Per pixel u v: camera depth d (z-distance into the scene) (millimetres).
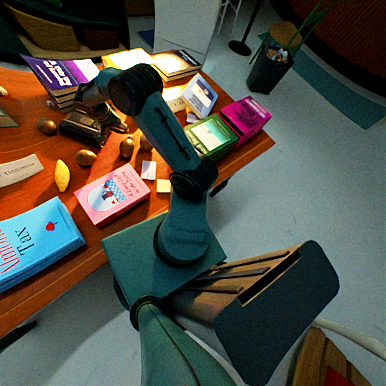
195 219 493
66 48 1834
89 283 1239
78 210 682
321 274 263
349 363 1254
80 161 708
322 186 2147
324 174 2240
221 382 83
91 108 522
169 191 788
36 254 515
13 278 511
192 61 1097
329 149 2481
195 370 91
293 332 222
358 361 1490
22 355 1067
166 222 473
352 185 2318
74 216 670
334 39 3362
